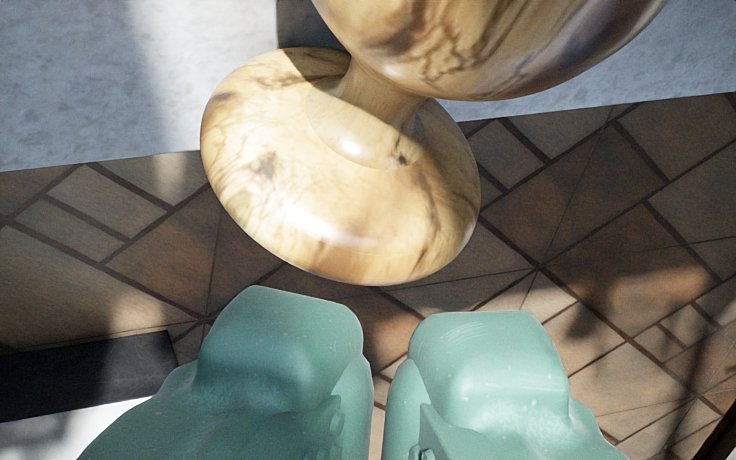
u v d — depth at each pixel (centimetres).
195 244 158.5
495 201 172.2
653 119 169.3
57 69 36.0
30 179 140.3
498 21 26.5
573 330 207.6
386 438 14.2
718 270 207.7
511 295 192.7
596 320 207.5
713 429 259.6
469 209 35.9
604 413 236.5
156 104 38.3
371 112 33.6
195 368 14.1
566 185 174.7
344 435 13.8
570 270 192.6
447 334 13.6
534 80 28.7
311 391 13.2
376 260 33.7
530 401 13.3
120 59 36.5
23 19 34.3
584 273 194.6
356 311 182.3
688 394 242.1
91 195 145.5
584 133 166.8
